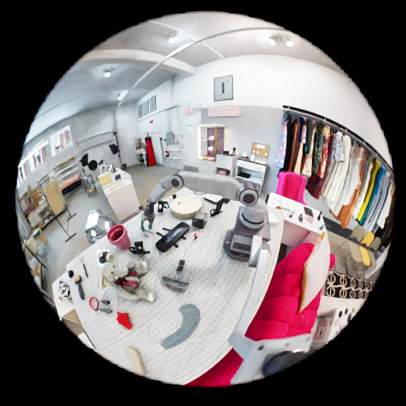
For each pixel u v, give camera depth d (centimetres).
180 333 21.1
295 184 161.6
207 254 56.6
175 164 472.3
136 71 140.3
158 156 497.9
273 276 94.7
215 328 23.8
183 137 374.8
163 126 405.0
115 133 423.9
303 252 72.5
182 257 54.6
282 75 103.0
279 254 138.6
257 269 21.9
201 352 13.1
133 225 72.4
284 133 158.3
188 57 131.4
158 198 53.5
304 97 108.6
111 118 366.8
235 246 48.2
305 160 161.4
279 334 21.7
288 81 105.9
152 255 54.0
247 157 273.3
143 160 560.6
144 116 446.2
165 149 466.5
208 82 212.7
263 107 186.0
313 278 42.0
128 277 33.6
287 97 135.9
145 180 380.3
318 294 45.8
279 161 175.6
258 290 17.3
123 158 542.6
